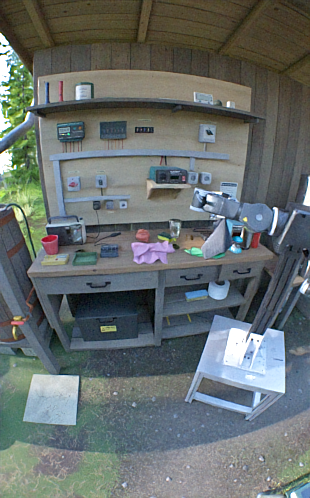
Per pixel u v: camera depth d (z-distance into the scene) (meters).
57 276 0.999
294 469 0.553
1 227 0.900
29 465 0.593
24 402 0.934
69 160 1.151
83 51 0.856
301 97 1.145
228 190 1.422
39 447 0.703
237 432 0.838
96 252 1.112
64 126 1.009
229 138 1.235
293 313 1.697
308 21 0.517
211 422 0.917
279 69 1.068
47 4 0.502
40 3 0.481
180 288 1.538
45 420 0.858
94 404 1.014
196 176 1.286
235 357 0.865
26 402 0.938
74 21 0.676
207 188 1.392
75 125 1.020
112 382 1.169
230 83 1.044
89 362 1.296
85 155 1.135
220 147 1.259
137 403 1.043
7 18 0.500
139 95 1.029
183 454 0.753
